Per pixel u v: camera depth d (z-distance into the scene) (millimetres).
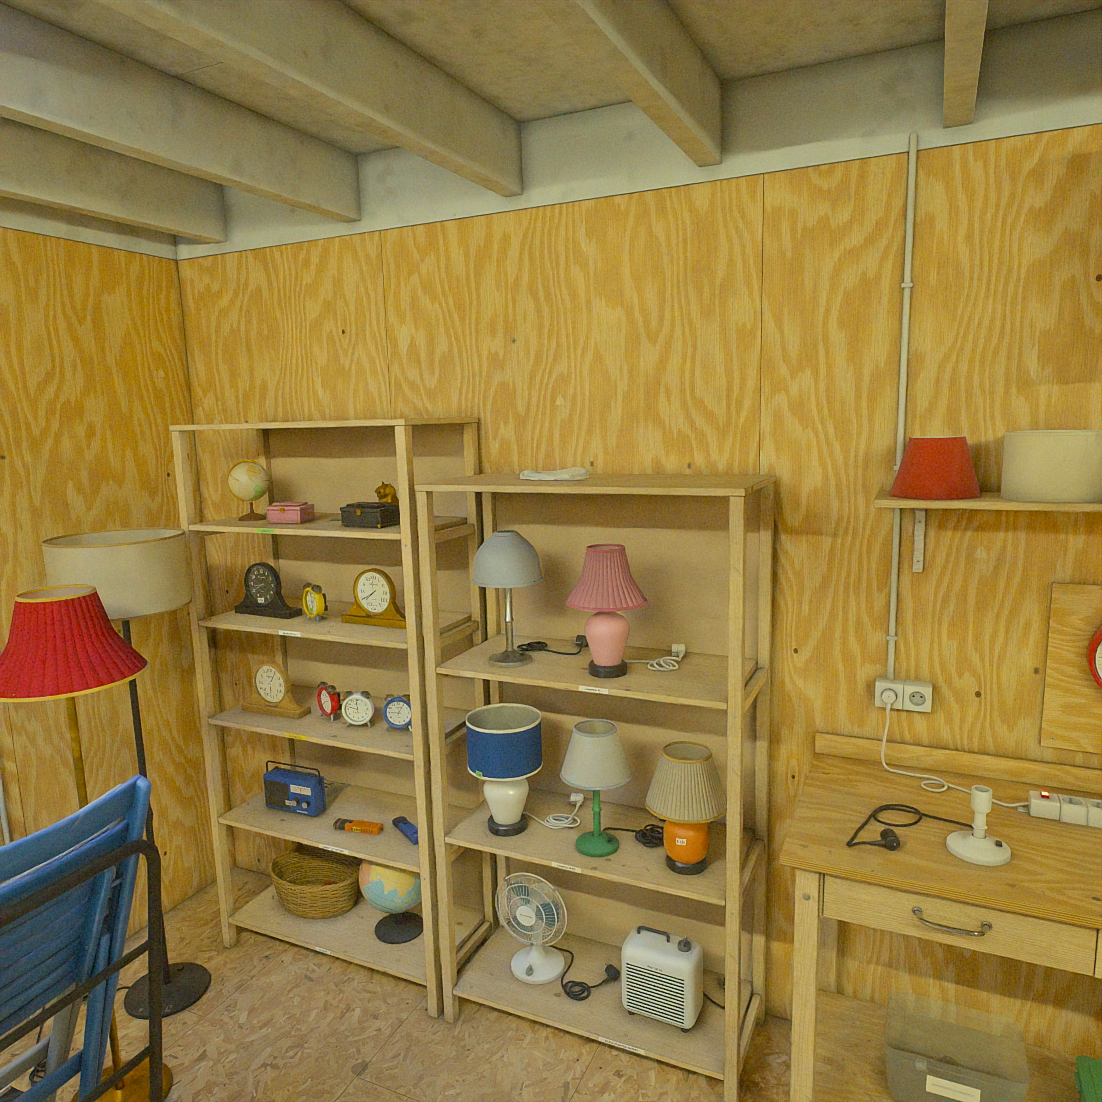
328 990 2684
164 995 2647
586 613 2536
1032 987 2178
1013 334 1959
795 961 1840
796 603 2280
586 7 1330
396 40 1839
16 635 1963
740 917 2073
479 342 2568
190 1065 2386
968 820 1907
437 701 2350
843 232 2080
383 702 2876
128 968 2822
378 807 2870
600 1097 2234
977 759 2126
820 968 2332
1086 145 1842
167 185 2687
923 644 2156
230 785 3382
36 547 2613
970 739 2145
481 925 2839
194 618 2717
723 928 2510
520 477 2327
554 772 2679
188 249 3006
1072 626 1993
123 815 1683
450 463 2658
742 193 2167
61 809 2729
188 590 2516
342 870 3055
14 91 1665
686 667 2263
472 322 2567
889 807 1967
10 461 2527
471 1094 2256
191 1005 2632
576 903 2724
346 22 1685
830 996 2310
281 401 2943
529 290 2468
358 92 1729
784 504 2250
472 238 2521
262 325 2924
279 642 3069
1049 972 2154
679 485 1994
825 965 2324
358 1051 2421
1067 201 1873
